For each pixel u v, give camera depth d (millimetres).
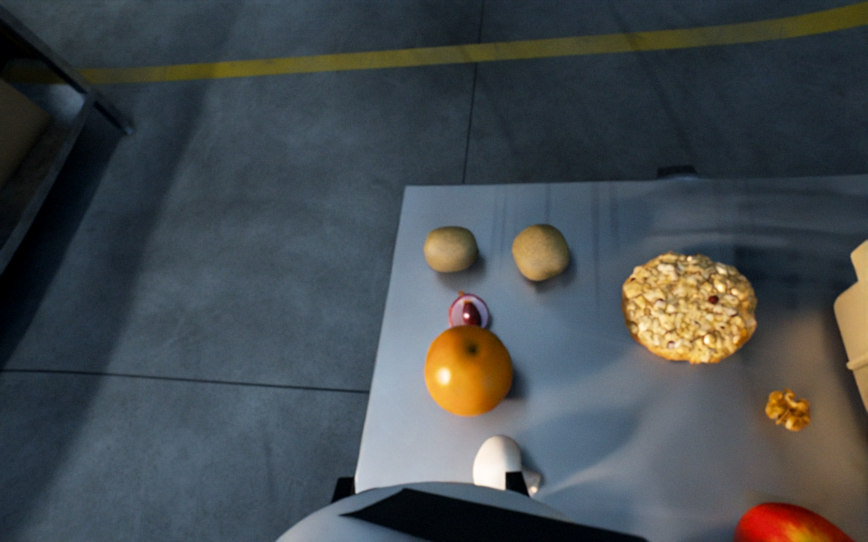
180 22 2204
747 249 457
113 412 1472
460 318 455
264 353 1467
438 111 1739
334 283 1525
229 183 1766
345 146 1746
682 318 422
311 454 1321
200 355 1501
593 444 411
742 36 1644
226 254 1640
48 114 1737
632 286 443
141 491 1359
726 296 422
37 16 2357
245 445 1362
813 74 1538
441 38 1884
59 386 1540
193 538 1284
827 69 1536
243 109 1910
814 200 465
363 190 1654
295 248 1604
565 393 432
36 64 2224
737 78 1581
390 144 1715
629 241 480
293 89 1908
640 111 1593
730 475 386
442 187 543
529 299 473
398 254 518
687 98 1582
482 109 1709
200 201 1755
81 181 1897
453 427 436
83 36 2265
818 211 460
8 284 1741
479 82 1761
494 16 1884
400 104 1783
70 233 1796
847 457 380
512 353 454
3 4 2407
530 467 412
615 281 466
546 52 1764
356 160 1712
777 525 322
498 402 404
